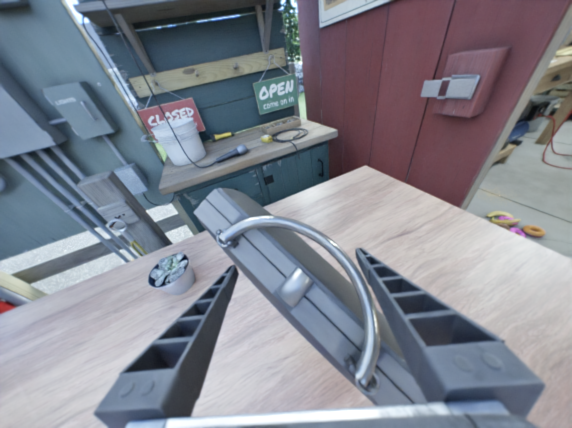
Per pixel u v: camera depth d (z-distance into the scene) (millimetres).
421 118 763
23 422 308
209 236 585
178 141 900
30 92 820
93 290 496
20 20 720
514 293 334
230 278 136
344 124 1190
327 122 1343
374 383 115
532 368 261
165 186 849
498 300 330
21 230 1060
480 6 516
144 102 1067
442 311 80
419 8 636
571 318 295
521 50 482
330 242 132
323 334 124
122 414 69
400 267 406
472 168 671
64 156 935
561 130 2360
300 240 179
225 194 154
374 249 451
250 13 1057
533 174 1829
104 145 1011
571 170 1786
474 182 701
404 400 112
